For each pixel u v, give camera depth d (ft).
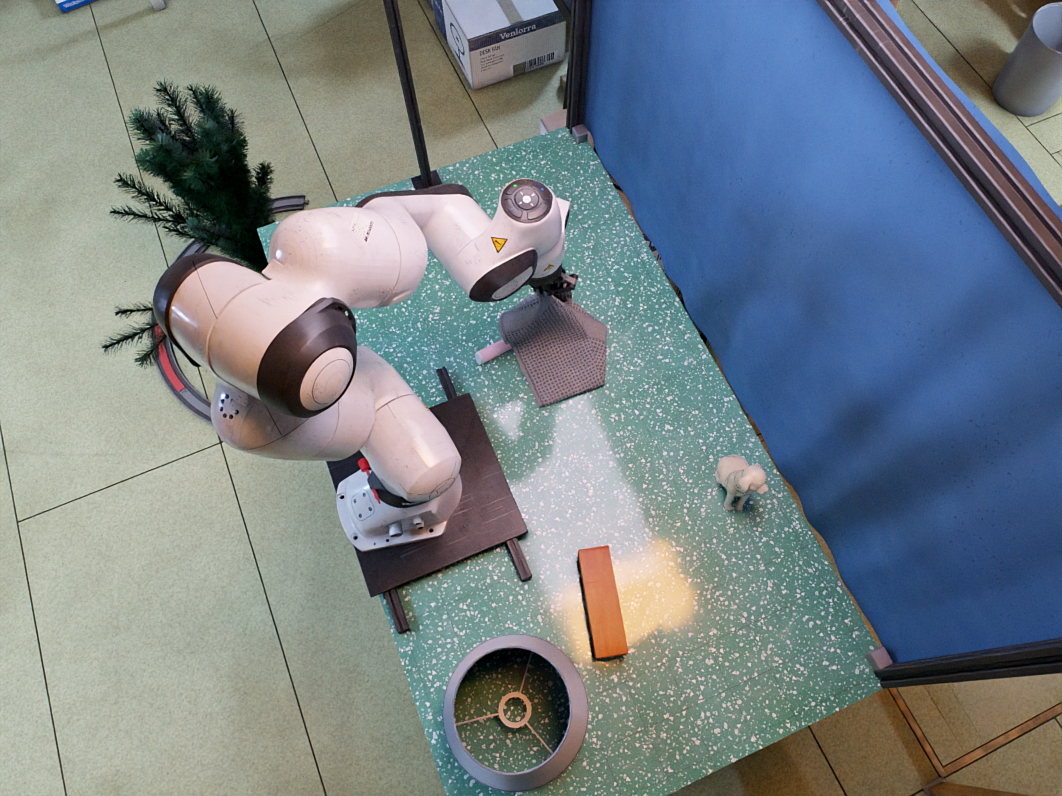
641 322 5.008
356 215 2.551
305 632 6.725
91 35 9.579
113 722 6.437
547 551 4.412
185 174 5.509
